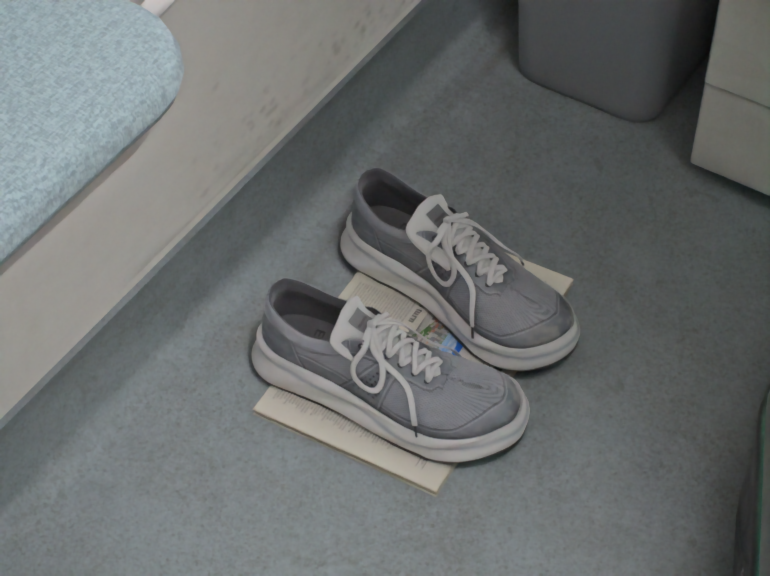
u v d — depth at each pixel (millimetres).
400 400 1516
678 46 1783
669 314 1661
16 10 581
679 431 1566
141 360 1591
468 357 1613
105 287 1486
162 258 1551
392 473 1530
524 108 1858
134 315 1545
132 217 1476
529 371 1613
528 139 1825
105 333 1509
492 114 1852
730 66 1660
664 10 1715
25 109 547
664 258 1711
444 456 1523
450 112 1853
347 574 1463
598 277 1693
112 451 1549
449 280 1601
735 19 1620
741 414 1580
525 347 1575
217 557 1474
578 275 1695
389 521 1499
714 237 1730
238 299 1671
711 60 1668
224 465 1539
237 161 1598
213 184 1576
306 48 1623
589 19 1771
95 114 547
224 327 1648
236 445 1554
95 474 1532
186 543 1483
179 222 1551
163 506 1509
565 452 1550
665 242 1725
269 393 1584
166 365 1611
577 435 1563
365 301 1660
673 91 1851
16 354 1408
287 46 1589
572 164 1800
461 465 1540
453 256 1593
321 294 1564
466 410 1508
